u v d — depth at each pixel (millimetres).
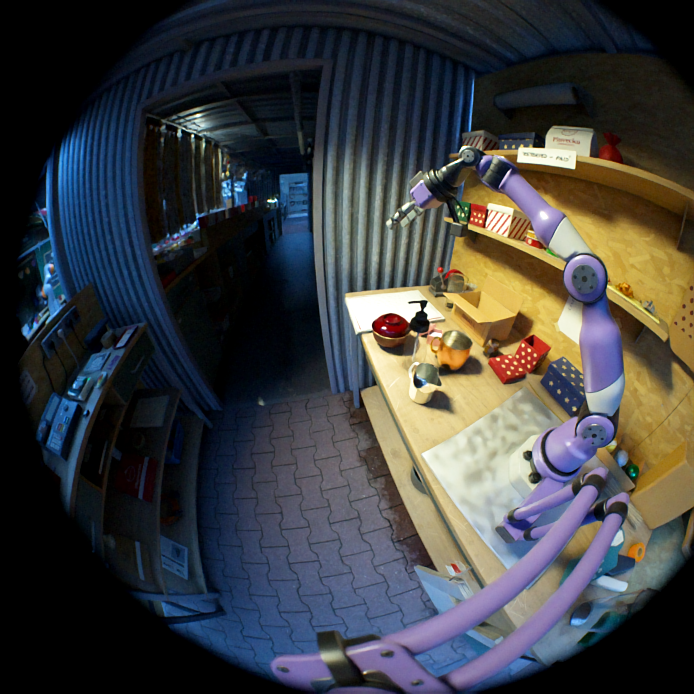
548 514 238
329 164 733
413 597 425
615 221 358
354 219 927
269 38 244
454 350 559
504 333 728
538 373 608
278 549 560
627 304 291
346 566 562
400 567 580
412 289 1051
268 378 1530
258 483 853
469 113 745
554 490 223
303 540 644
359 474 1031
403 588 473
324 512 806
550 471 248
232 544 484
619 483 234
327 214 858
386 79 560
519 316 804
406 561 611
